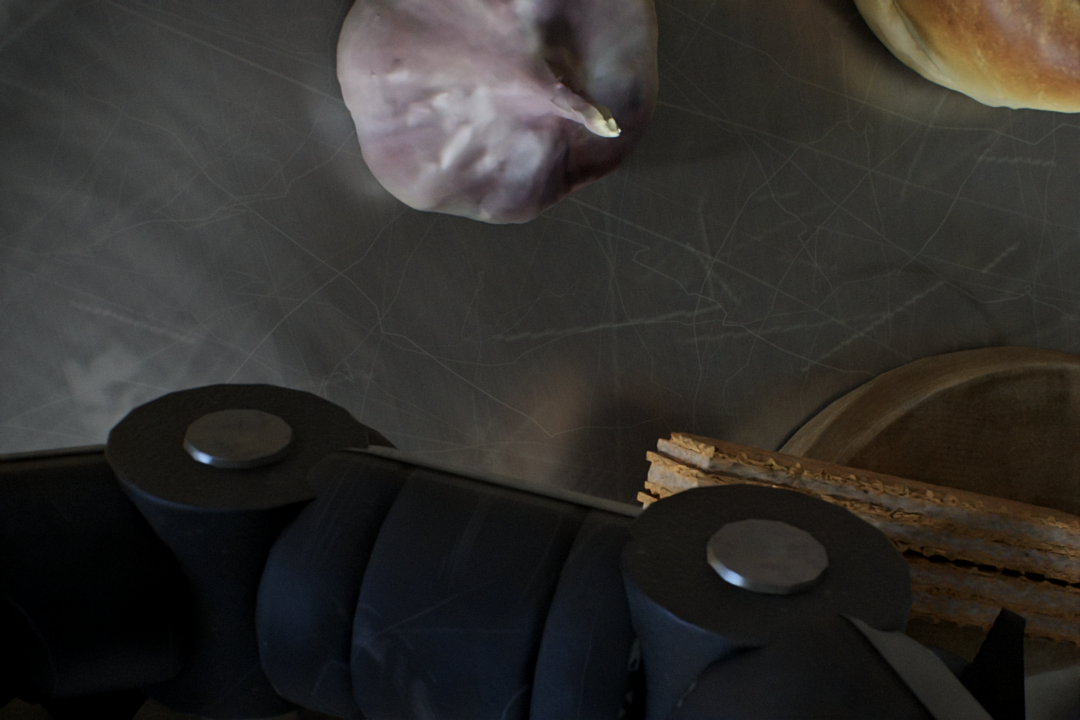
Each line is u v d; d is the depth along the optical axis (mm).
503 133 263
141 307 284
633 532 93
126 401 286
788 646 84
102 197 277
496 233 304
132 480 92
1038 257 348
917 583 292
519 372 311
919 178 334
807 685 82
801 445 323
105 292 281
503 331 308
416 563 91
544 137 263
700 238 319
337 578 91
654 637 88
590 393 317
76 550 90
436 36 255
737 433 331
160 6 274
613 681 89
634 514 95
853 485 283
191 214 283
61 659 91
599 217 310
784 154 322
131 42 274
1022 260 347
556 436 317
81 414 284
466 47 255
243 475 94
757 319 327
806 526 95
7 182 272
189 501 91
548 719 90
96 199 277
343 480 94
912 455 315
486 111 260
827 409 331
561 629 89
